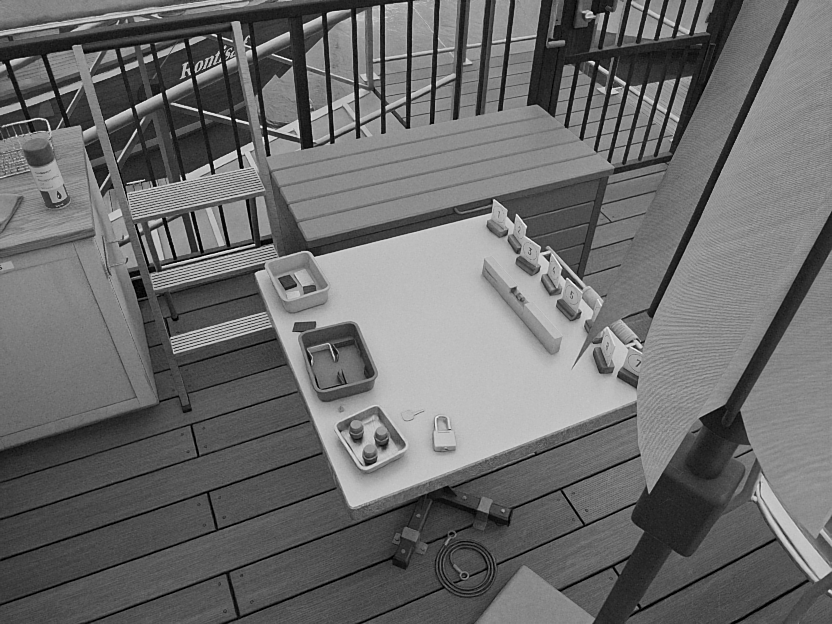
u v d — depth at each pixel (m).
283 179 2.211
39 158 1.571
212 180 2.036
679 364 0.547
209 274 2.046
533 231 2.378
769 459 0.553
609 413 1.325
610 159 3.169
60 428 2.012
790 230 0.413
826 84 0.372
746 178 0.452
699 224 0.532
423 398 1.337
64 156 1.865
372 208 2.096
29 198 1.708
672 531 0.815
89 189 1.772
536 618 1.663
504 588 1.723
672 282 0.583
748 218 0.449
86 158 2.008
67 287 1.714
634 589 0.972
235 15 2.038
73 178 1.781
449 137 2.441
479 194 2.167
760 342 0.506
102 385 1.976
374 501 1.167
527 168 2.299
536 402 1.335
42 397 1.910
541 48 2.596
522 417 1.306
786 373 0.505
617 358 1.427
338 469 1.211
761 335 0.502
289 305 1.484
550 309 1.537
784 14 0.436
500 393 1.350
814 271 0.453
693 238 0.541
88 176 1.926
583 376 1.388
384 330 1.476
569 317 1.504
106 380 1.970
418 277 1.610
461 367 1.400
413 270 1.629
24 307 1.698
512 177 2.248
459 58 2.487
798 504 0.567
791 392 0.510
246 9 2.055
